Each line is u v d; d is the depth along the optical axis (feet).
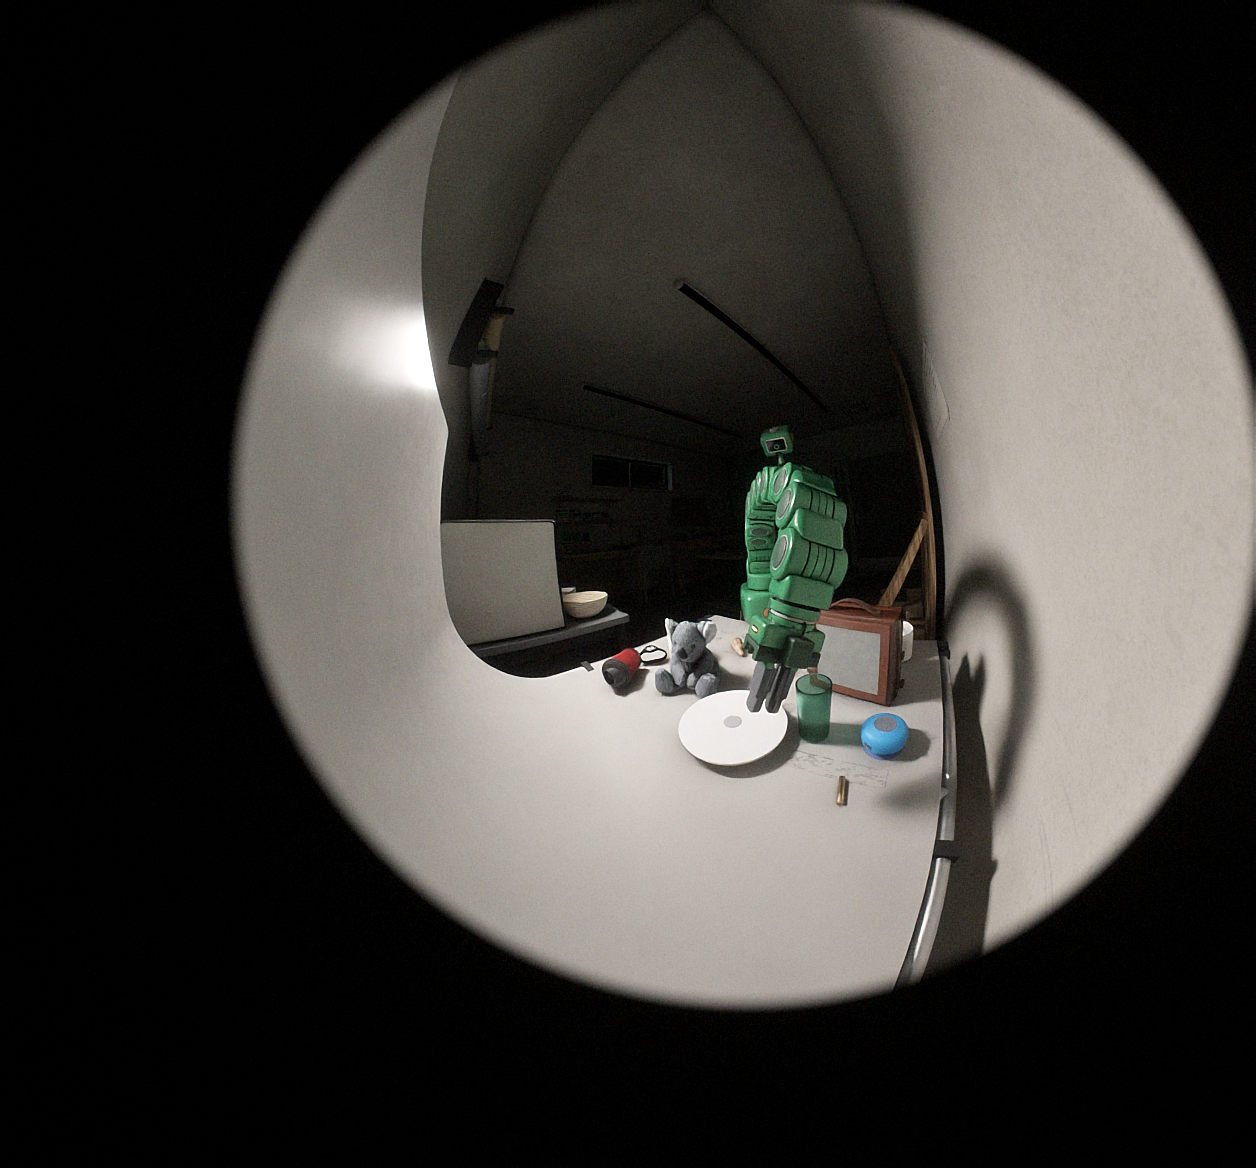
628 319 5.273
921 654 1.796
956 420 1.850
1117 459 0.234
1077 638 0.344
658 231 3.099
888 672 1.319
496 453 7.672
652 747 1.096
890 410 12.503
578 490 10.746
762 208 2.860
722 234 3.375
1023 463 0.771
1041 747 0.309
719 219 3.041
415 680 0.368
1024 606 0.767
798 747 1.087
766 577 3.332
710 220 3.043
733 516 19.966
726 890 0.262
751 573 3.464
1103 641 0.230
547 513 9.378
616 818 0.531
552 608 2.392
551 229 2.359
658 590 13.618
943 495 3.383
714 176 2.195
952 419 1.990
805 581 0.957
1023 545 0.824
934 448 3.583
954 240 0.634
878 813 0.539
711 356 7.461
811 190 2.463
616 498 12.416
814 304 5.408
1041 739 0.331
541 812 0.377
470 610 1.618
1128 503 0.207
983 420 1.187
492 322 1.942
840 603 1.844
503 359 5.139
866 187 1.262
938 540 4.583
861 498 13.838
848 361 8.053
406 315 0.295
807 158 1.879
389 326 0.231
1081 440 0.365
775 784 0.830
